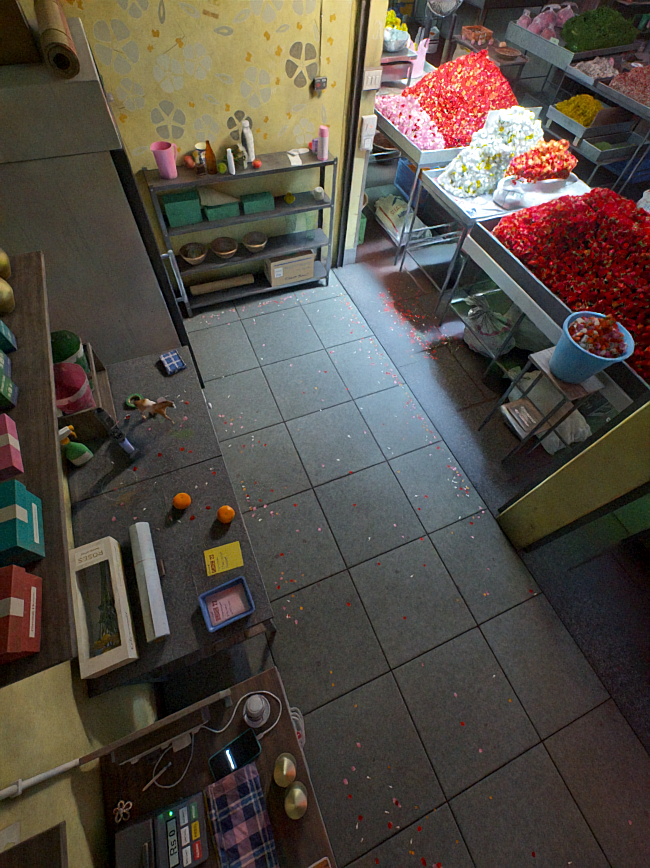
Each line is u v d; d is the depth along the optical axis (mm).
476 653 2107
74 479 1667
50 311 1842
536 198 2809
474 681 2039
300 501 2509
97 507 1608
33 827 892
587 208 2191
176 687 1959
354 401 2951
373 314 3459
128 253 1766
